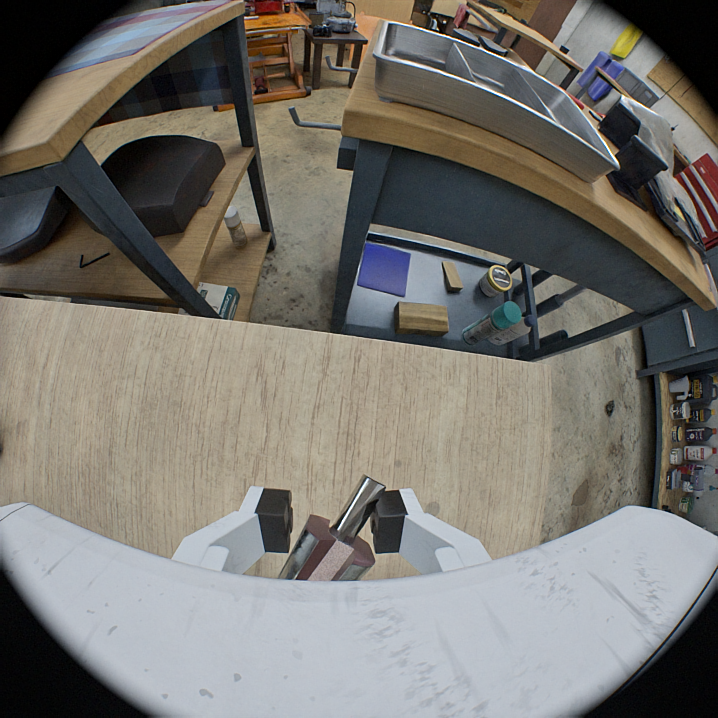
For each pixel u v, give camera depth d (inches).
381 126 6.40
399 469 6.57
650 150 6.00
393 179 9.50
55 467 4.61
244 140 20.30
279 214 41.81
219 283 32.73
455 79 4.91
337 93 54.37
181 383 6.14
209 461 5.84
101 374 5.68
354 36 40.33
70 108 3.78
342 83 56.47
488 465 6.95
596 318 49.52
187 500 5.47
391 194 10.33
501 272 34.76
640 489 42.19
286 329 6.92
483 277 36.35
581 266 12.38
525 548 6.49
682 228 8.02
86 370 5.58
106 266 16.25
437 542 2.53
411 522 2.87
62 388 5.24
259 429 6.25
